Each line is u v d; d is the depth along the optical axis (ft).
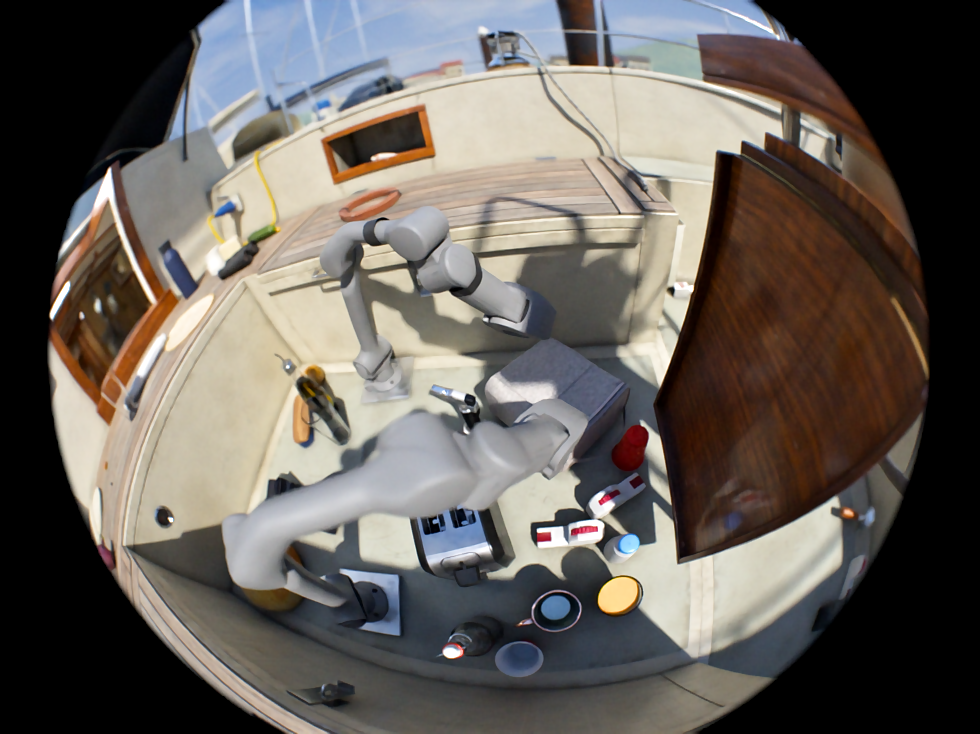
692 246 2.885
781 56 0.172
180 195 2.714
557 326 2.833
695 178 2.370
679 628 1.182
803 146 1.854
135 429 1.347
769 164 0.643
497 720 0.650
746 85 0.387
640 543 1.723
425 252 1.440
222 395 2.260
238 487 2.231
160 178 2.160
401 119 3.366
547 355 2.418
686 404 1.628
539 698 0.934
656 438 2.229
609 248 2.199
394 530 2.083
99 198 1.097
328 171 3.297
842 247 0.377
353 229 1.600
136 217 1.912
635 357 2.790
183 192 2.760
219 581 1.505
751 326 0.937
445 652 0.885
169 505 1.329
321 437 2.759
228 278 2.683
